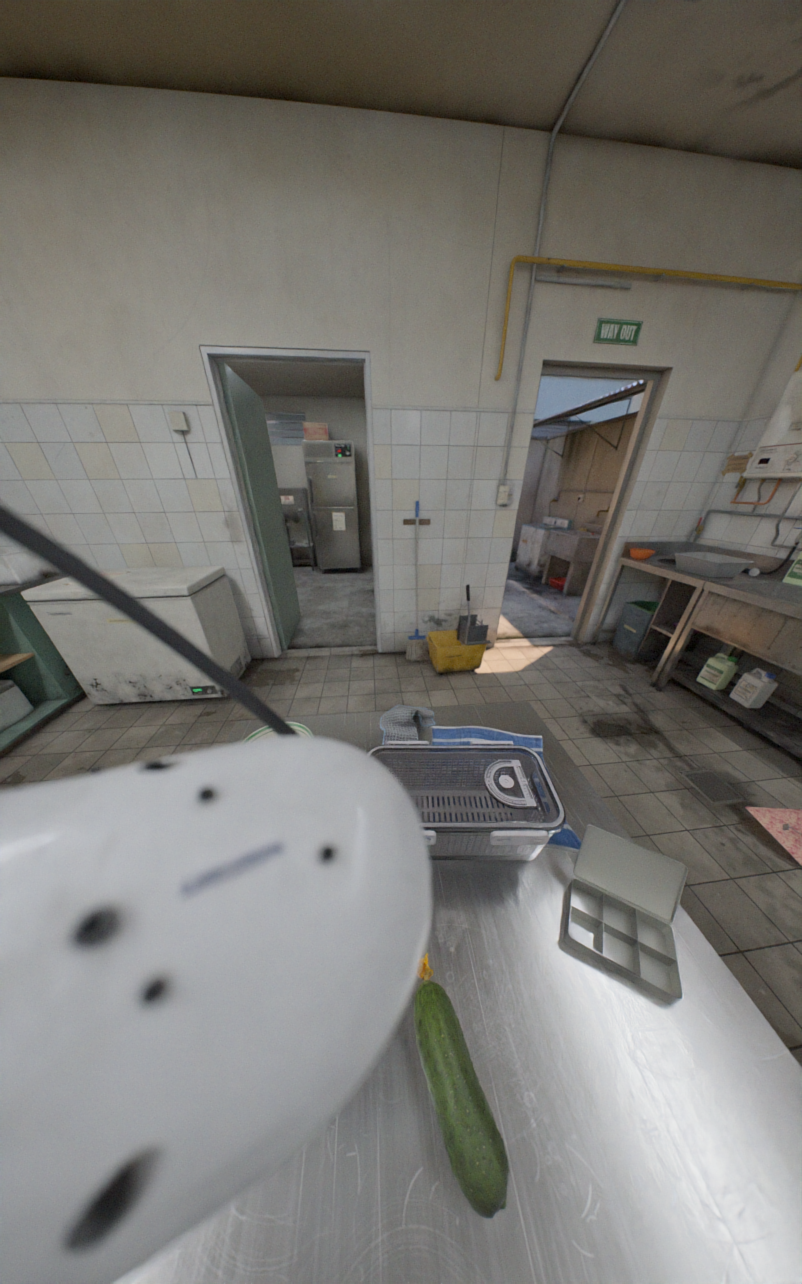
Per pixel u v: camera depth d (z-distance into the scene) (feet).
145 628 0.332
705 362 6.459
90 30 3.580
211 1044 0.167
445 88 4.200
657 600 9.208
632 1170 0.852
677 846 4.239
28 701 6.277
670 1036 1.070
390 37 3.695
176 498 6.702
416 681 7.874
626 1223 0.786
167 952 0.176
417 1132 0.908
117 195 4.596
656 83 4.096
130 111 4.235
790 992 2.976
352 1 3.399
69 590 5.505
